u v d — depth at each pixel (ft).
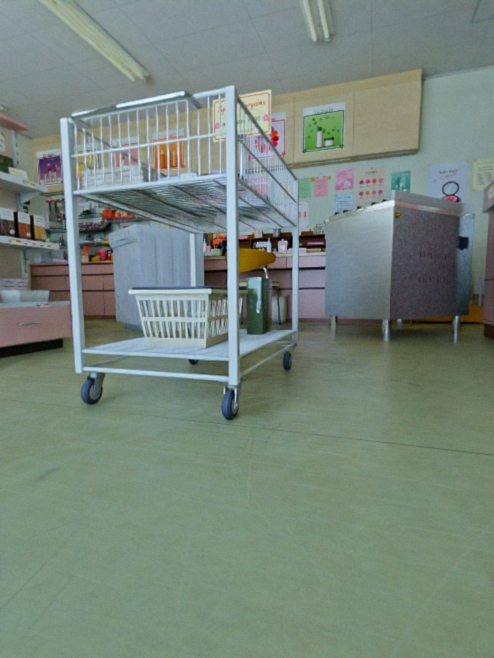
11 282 7.223
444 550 1.552
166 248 10.392
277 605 1.284
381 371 5.067
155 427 2.997
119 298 11.295
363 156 13.061
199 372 5.080
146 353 3.318
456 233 8.918
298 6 9.489
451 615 1.242
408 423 3.051
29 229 6.939
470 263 9.321
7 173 7.160
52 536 1.659
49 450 2.572
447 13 9.784
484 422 3.066
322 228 13.842
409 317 8.334
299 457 2.432
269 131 5.125
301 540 1.618
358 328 11.193
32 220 7.029
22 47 11.009
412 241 8.149
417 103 12.189
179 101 2.970
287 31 10.381
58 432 2.906
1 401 3.766
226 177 2.920
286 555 1.526
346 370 5.147
